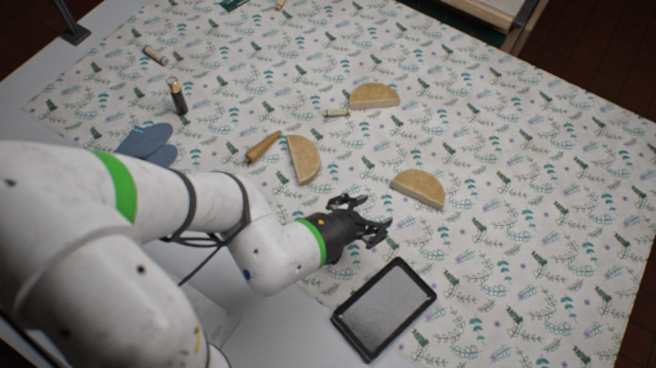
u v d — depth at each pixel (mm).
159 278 421
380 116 1291
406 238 1129
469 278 1091
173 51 1358
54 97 1262
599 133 1304
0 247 395
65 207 419
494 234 1146
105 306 383
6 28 2465
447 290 1075
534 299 1076
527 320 1053
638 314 1939
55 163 461
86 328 377
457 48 1423
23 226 400
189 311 426
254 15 1441
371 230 1008
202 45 1374
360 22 1451
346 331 1011
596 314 1068
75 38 1347
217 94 1296
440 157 1240
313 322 1027
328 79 1341
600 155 1270
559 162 1253
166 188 614
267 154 1216
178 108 1229
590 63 2572
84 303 383
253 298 1044
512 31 1530
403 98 1324
